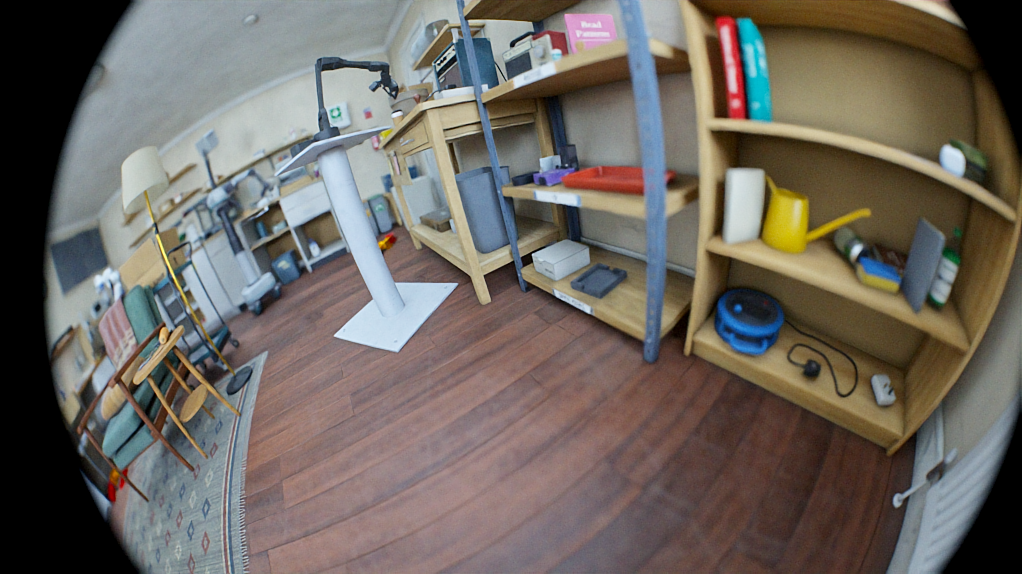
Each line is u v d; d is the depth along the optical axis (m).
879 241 0.383
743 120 0.434
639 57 0.430
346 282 1.938
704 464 0.516
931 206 0.203
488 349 1.037
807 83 0.385
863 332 0.483
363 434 0.741
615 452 0.611
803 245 0.490
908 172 0.241
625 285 1.042
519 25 1.029
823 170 0.466
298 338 1.331
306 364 1.101
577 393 0.798
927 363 0.226
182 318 1.571
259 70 1.389
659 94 0.777
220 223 1.656
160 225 1.221
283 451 0.650
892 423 0.270
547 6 0.763
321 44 1.683
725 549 0.322
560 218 1.425
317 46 1.677
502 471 0.615
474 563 0.404
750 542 0.311
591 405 0.751
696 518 0.410
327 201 2.363
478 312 1.263
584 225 1.409
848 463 0.325
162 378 0.543
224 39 0.622
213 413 0.762
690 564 0.323
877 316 0.431
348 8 1.320
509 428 0.729
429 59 1.516
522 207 1.787
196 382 1.003
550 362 0.928
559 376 0.869
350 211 1.067
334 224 2.913
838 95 0.330
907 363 0.334
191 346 1.556
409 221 2.083
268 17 0.792
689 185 0.711
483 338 1.098
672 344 0.882
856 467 0.301
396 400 0.867
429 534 0.466
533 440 0.685
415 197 2.611
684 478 0.503
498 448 0.677
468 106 0.970
